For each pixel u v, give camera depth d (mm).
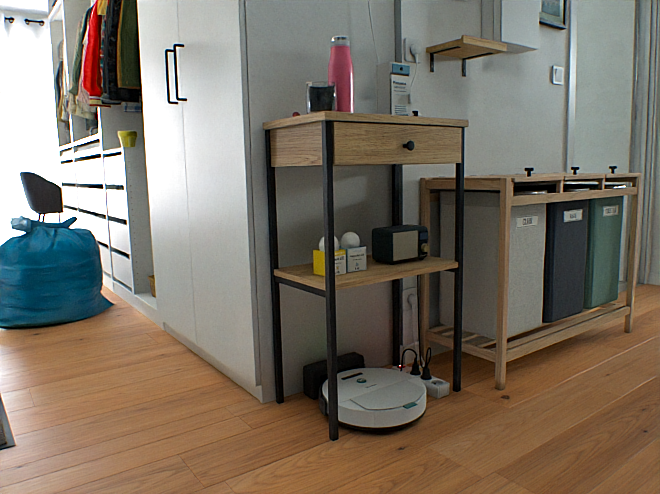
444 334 1944
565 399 1622
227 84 1579
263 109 1549
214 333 1870
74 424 1527
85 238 2685
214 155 1709
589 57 3240
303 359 1731
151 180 2297
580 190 1884
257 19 1506
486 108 2098
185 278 2061
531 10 2048
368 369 1713
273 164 1532
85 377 1889
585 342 2141
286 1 1555
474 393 1691
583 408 1557
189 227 1965
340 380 1629
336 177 1732
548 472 1234
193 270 1977
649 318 2442
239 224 1607
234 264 1667
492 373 1850
